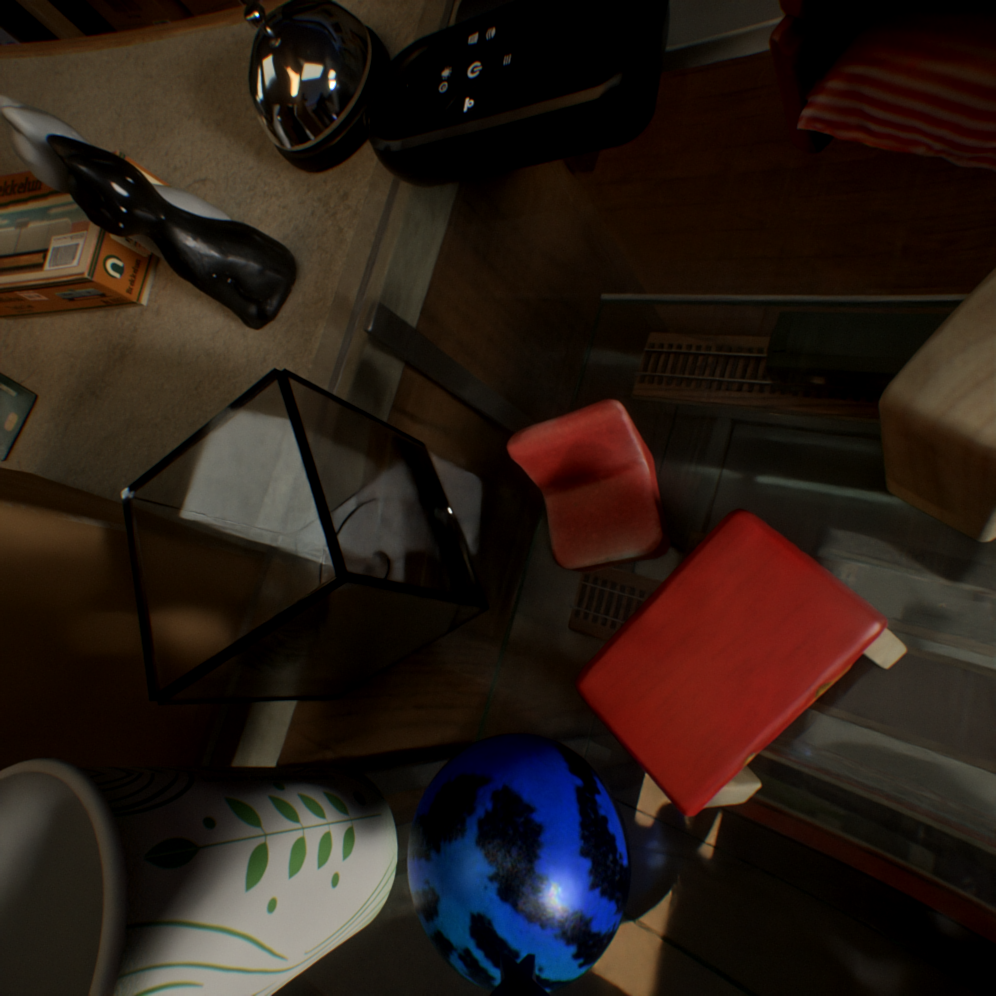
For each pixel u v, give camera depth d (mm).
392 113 291
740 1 273
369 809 233
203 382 411
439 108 275
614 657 169
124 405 447
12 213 492
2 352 545
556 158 269
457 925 161
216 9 2307
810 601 150
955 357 123
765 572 156
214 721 312
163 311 450
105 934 143
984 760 339
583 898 161
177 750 299
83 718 263
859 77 189
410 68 292
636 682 165
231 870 173
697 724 156
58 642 249
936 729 302
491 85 263
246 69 466
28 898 198
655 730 160
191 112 489
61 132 350
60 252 448
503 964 134
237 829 181
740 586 158
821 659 147
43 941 199
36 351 520
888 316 359
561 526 213
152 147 505
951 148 183
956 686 301
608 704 167
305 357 371
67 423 475
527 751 180
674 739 158
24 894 197
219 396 400
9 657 238
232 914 170
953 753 344
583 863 163
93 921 208
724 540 162
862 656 330
